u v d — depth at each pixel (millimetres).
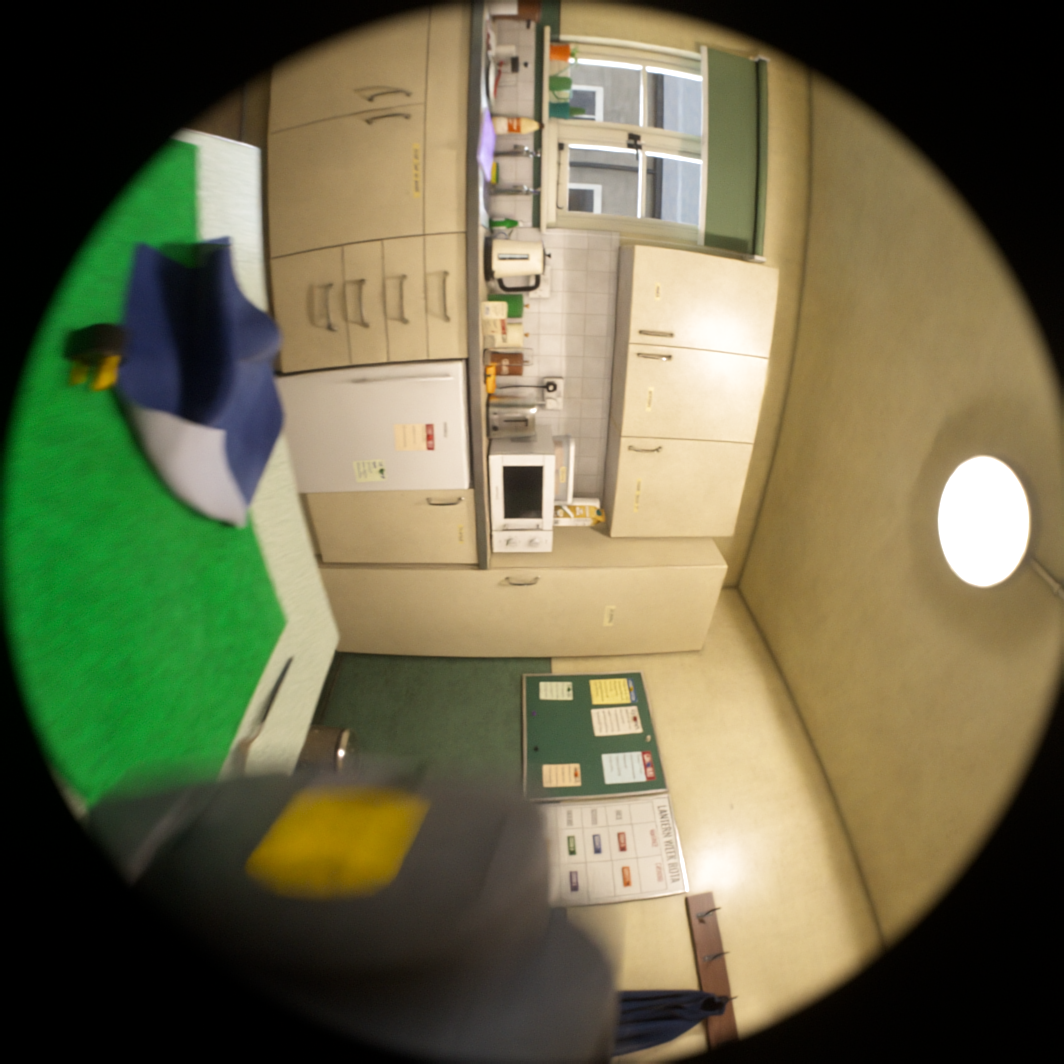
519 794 74
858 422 1571
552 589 2096
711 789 1688
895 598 1370
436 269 1369
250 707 445
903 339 1221
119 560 257
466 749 1876
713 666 2280
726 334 1700
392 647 2279
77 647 203
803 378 1957
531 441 1965
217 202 309
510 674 2249
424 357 1539
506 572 2036
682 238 1799
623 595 2131
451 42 889
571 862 1438
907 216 1011
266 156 1093
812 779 1659
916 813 1046
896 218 1069
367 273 1355
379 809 58
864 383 1498
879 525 1477
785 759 1770
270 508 523
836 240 1466
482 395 1640
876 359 1397
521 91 1331
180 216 260
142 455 281
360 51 869
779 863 1353
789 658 2135
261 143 1058
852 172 1207
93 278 187
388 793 69
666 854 1446
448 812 60
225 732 380
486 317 1480
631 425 1920
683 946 1125
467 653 2309
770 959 1018
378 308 1429
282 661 538
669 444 1970
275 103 934
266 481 511
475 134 1090
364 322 1421
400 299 1379
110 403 235
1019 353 722
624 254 1680
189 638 344
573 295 1878
